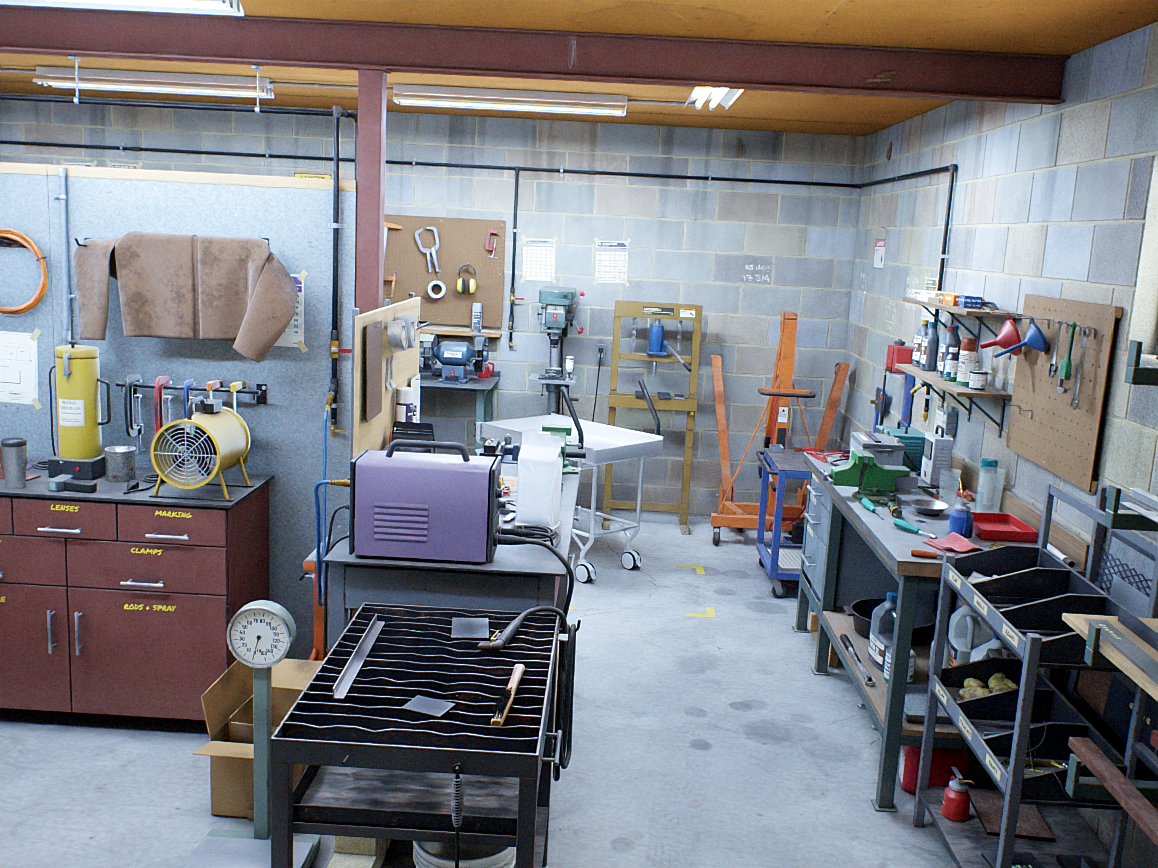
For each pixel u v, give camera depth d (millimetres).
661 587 5986
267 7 3801
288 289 3996
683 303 7340
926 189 5650
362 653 2801
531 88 5596
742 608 5713
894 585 4861
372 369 3619
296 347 4188
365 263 4127
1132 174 3396
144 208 4108
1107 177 3567
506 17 3756
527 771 2330
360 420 3574
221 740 3520
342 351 4129
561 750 3256
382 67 3990
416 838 2406
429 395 7505
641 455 6029
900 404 5919
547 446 3700
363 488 3223
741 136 7131
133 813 3470
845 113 5954
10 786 3593
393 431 3699
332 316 4133
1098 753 2581
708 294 7324
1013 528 4032
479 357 6995
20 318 4198
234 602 3952
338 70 5305
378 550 3257
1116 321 3447
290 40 4027
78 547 3856
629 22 3731
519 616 3068
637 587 5965
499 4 3545
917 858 3448
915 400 5635
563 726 3319
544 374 6829
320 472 4275
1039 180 4140
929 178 5607
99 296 3992
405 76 5391
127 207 4109
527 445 3719
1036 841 3321
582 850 3395
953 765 3806
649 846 3436
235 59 4000
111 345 4207
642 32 3901
